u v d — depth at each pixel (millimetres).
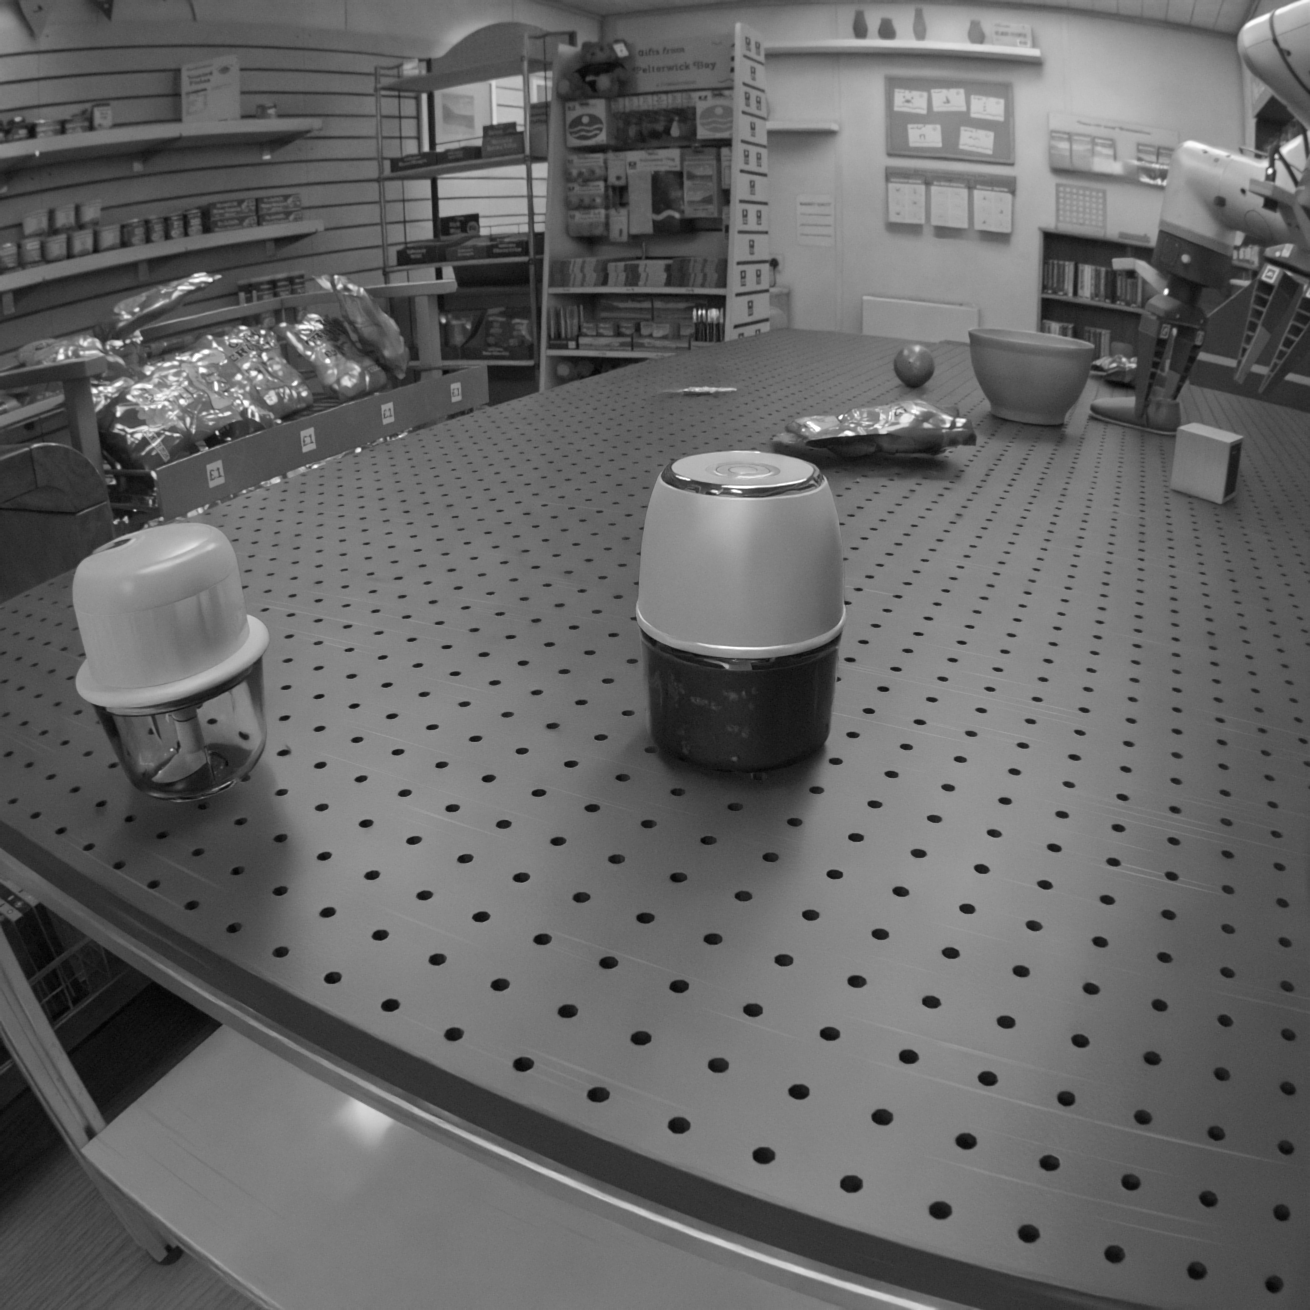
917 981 298
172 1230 695
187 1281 854
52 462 793
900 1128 247
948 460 893
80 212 2273
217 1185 731
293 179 3089
